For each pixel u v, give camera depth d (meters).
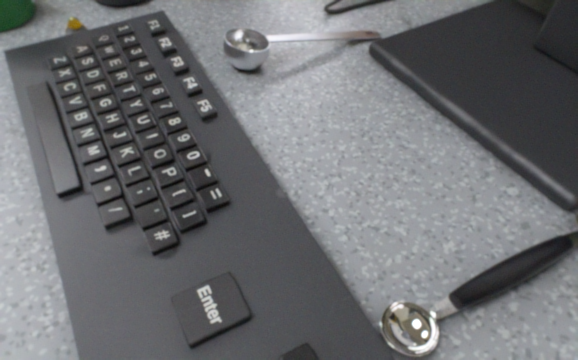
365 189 0.333
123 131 0.332
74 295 0.259
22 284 0.277
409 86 0.409
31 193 0.321
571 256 0.302
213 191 0.295
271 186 0.303
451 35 0.442
